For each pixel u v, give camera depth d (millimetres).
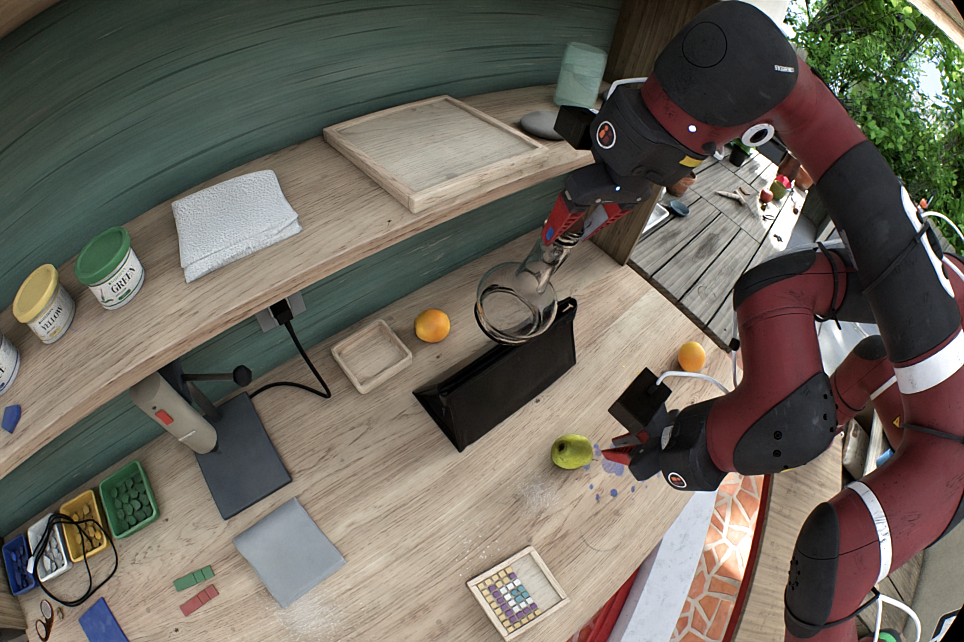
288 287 310
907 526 118
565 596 489
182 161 345
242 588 447
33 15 97
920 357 154
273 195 352
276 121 400
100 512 432
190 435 400
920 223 153
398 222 357
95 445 455
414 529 558
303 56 361
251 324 592
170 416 358
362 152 401
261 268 308
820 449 218
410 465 625
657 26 571
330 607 458
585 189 346
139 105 263
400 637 443
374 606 471
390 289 793
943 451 117
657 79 237
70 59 168
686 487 331
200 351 543
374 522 557
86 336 239
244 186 343
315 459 609
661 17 552
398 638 442
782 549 554
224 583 444
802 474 667
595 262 976
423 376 732
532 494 611
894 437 415
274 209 339
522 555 531
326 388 621
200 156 359
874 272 197
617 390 751
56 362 217
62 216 258
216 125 348
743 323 310
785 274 277
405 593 491
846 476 1358
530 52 573
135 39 212
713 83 199
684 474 323
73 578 336
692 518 1167
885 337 197
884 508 143
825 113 211
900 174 3391
